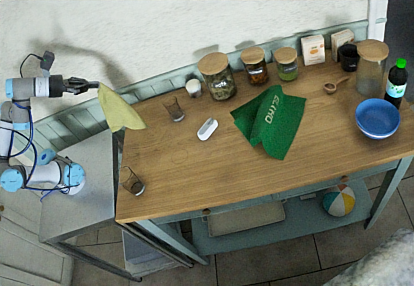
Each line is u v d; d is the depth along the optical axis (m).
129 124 1.011
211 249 1.476
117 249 1.897
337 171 0.792
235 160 0.936
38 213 1.668
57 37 1.005
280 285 1.435
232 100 1.103
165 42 1.083
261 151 0.923
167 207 0.911
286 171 0.851
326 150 0.845
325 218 1.369
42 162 1.006
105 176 1.137
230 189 0.878
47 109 1.304
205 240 1.518
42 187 1.764
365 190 1.374
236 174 0.903
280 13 1.005
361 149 0.803
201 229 1.566
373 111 0.841
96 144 1.277
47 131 1.418
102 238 1.990
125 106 0.976
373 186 1.574
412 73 1.942
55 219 1.087
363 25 1.020
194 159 0.993
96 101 1.271
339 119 0.893
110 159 1.187
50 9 0.907
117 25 1.002
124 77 1.202
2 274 1.249
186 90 1.229
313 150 0.861
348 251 1.412
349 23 1.027
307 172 0.825
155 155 1.062
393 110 0.782
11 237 1.394
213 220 1.573
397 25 2.315
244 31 1.065
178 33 1.056
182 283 1.618
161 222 1.059
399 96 0.770
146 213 0.922
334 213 1.274
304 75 1.061
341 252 1.424
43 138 1.460
